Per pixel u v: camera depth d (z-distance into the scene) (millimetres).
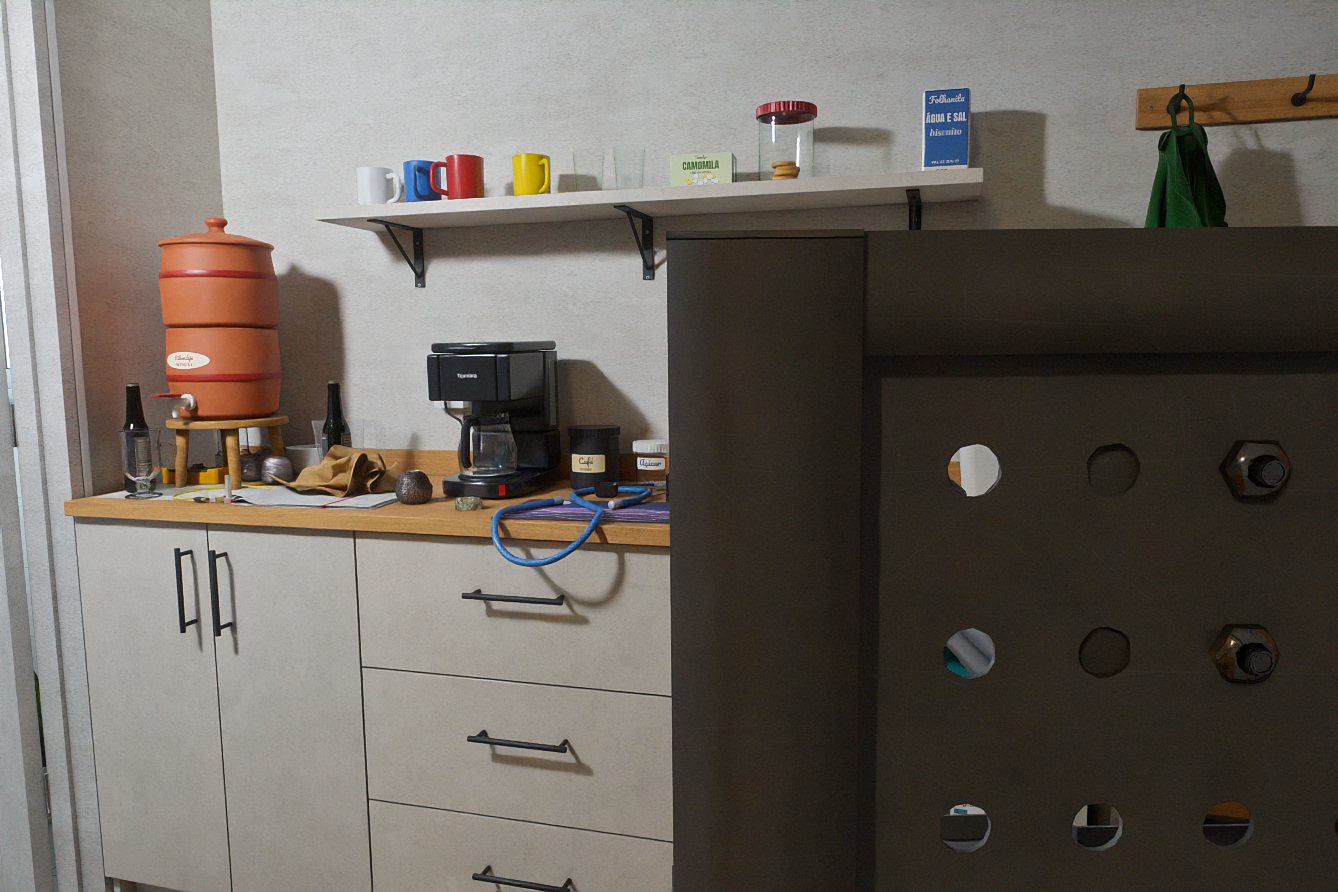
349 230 2219
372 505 1758
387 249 2197
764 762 202
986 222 1826
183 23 2178
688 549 197
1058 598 210
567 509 1707
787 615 198
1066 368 204
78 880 2011
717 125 1950
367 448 2264
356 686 1759
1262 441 202
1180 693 212
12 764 1983
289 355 2305
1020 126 1790
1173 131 1582
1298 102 1642
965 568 209
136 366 2072
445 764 1723
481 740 1651
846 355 192
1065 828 216
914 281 193
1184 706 212
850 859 204
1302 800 215
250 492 1969
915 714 213
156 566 1860
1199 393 204
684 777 202
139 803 1942
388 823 1773
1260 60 1669
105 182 1985
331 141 2206
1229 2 1672
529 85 2055
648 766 1609
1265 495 202
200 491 1991
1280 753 214
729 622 198
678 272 190
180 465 2044
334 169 2212
